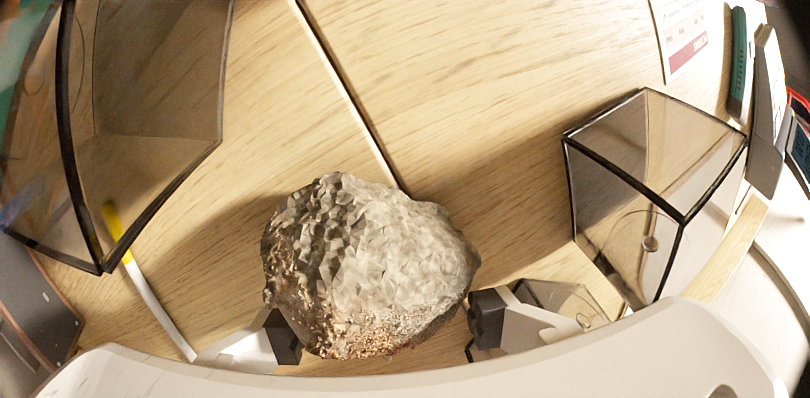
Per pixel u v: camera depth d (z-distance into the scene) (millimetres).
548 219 148
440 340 192
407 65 98
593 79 108
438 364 212
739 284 229
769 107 95
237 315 150
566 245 163
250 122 98
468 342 201
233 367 66
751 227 245
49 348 79
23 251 79
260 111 97
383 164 117
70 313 120
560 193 140
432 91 104
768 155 124
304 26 85
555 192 139
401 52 95
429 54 96
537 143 122
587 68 105
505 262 159
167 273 127
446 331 186
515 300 90
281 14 80
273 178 112
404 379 53
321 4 81
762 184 152
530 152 124
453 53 97
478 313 92
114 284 125
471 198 132
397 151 115
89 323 141
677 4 81
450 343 196
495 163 124
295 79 94
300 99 98
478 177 127
